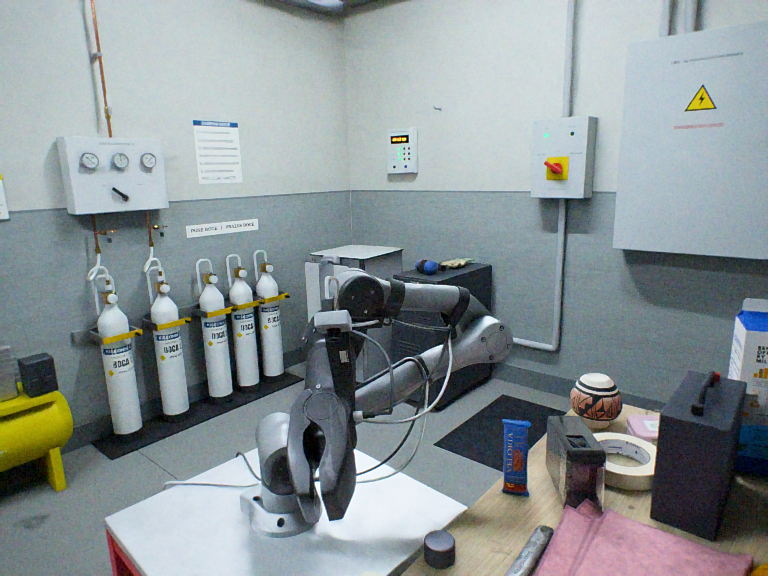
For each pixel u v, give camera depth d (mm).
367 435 2696
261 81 3215
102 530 2019
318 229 3736
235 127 3110
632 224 2514
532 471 797
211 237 3080
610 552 613
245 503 747
